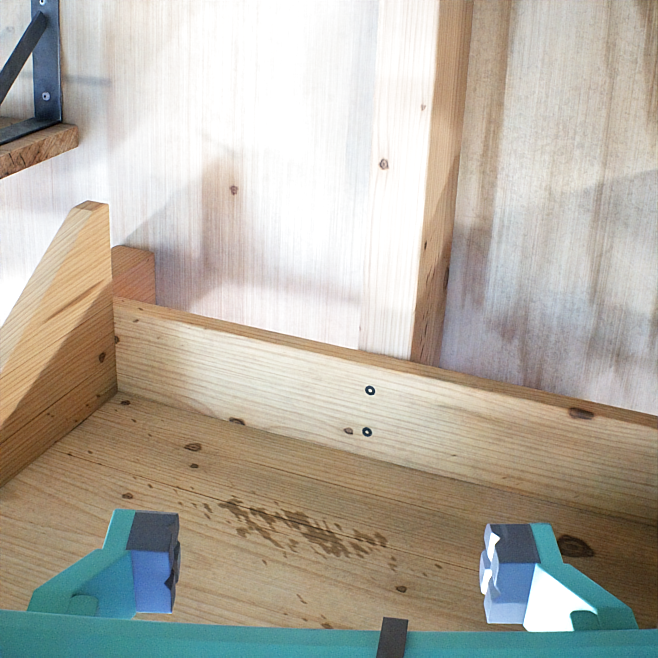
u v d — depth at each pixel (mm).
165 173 780
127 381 733
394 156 610
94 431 691
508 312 716
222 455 673
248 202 762
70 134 784
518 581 211
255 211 763
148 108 762
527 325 715
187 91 744
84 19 752
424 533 605
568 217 672
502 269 705
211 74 731
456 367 750
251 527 602
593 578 569
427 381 637
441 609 541
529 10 626
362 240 738
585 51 623
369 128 701
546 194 672
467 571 572
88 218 656
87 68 769
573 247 679
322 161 725
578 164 655
